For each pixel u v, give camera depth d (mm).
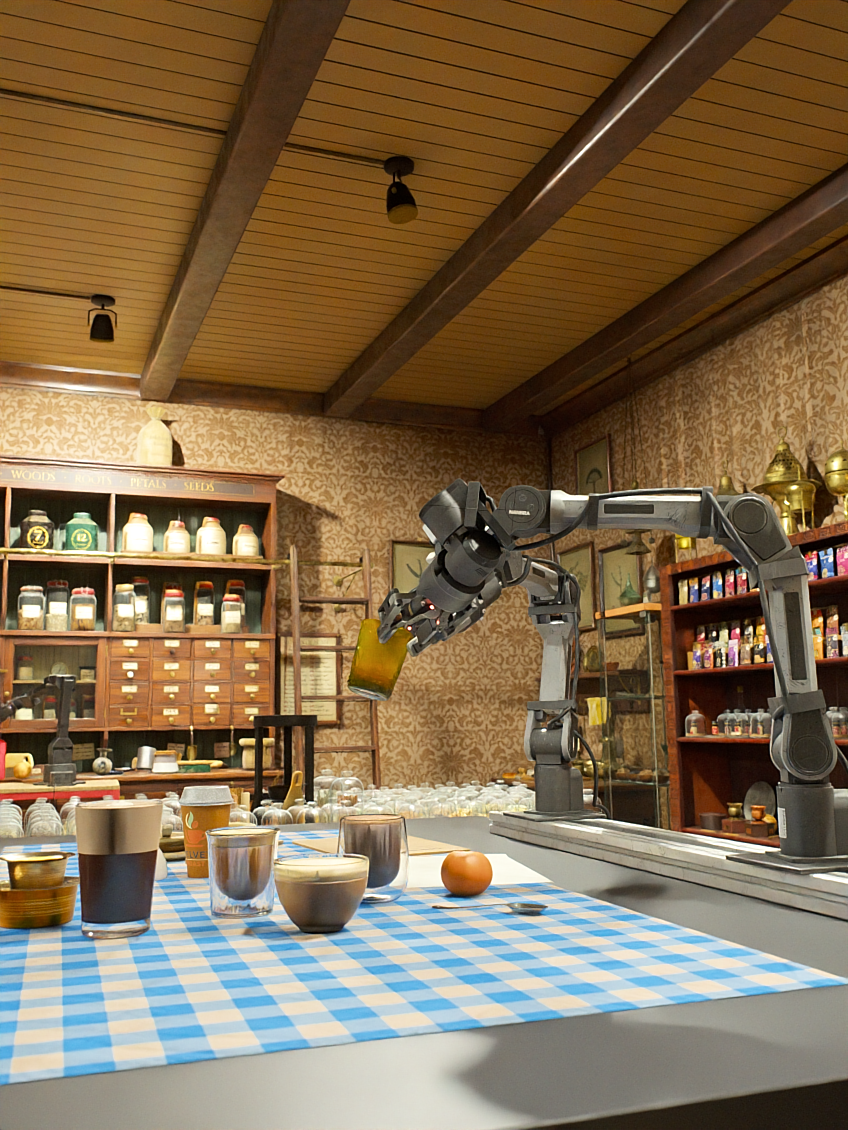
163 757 4808
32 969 927
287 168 3468
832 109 3181
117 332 4884
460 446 6179
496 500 6220
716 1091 600
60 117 3158
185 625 5316
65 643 4998
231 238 3690
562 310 4709
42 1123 568
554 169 3338
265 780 4950
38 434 5327
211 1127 559
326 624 5729
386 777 5727
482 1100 592
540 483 6344
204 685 5206
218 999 815
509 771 6001
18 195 3618
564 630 1943
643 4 2698
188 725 5151
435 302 4290
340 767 5646
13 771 4594
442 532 1329
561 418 6188
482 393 5879
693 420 5027
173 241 3975
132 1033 729
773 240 3814
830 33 2825
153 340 4956
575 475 6019
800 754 1211
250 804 3399
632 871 1467
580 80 3015
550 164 3365
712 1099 592
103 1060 671
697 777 4565
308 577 5733
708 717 4630
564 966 906
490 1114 571
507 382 5695
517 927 1079
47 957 974
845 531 3618
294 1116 572
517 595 6181
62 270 4217
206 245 3740
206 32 2780
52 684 4390
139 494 5211
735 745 4607
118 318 4717
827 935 1021
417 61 2917
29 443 5303
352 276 4313
